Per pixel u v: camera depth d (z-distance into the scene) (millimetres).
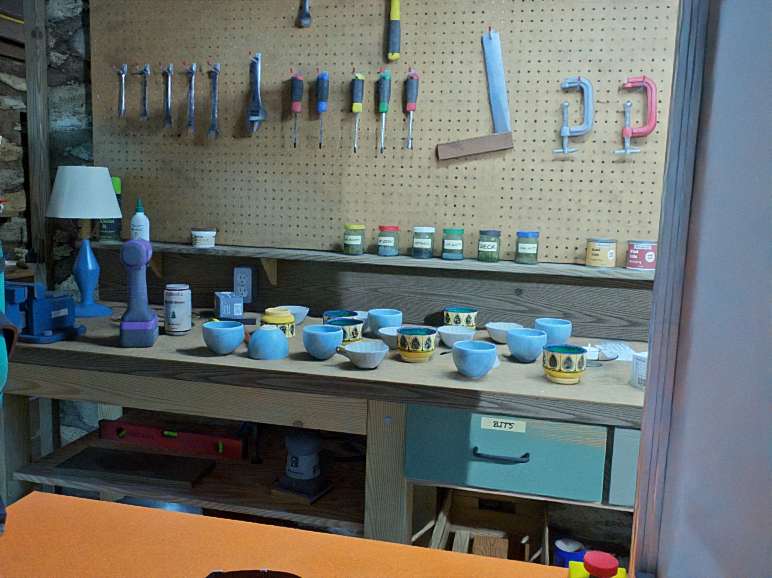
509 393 1286
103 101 2069
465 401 1309
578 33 1729
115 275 2137
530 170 1800
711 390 676
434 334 1488
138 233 2016
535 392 1293
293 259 1881
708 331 701
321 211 1949
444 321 1802
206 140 2003
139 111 2042
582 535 1954
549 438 1302
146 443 1853
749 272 581
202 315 1952
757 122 585
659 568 864
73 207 1798
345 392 1364
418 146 1861
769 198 542
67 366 1511
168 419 2035
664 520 852
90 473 1636
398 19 1796
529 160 1797
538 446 1309
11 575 877
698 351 736
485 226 1846
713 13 764
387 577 900
